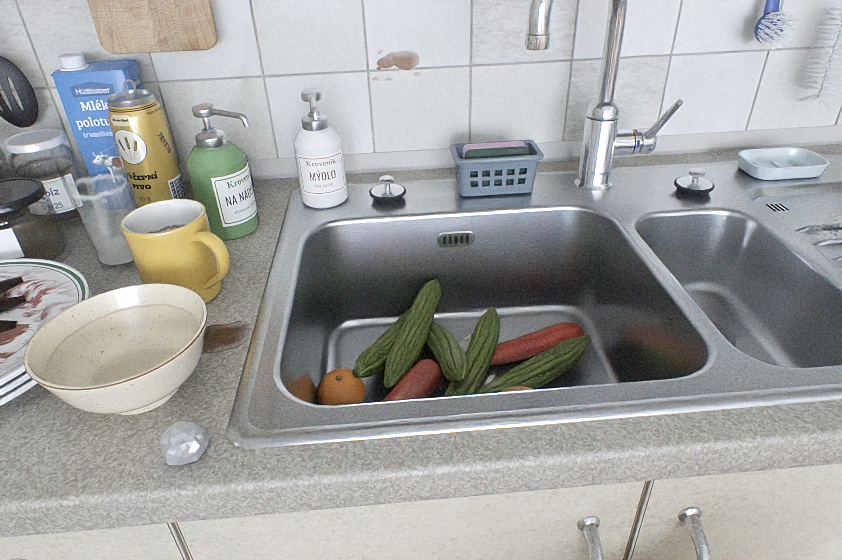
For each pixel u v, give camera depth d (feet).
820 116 3.051
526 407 1.544
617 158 3.030
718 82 2.908
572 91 2.874
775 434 1.451
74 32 2.556
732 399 1.538
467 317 2.804
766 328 2.353
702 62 2.847
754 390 1.569
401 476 1.399
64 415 1.589
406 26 2.649
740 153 2.826
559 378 2.439
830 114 3.049
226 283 2.130
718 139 3.054
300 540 1.616
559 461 1.417
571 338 2.512
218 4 2.540
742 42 2.808
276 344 1.804
